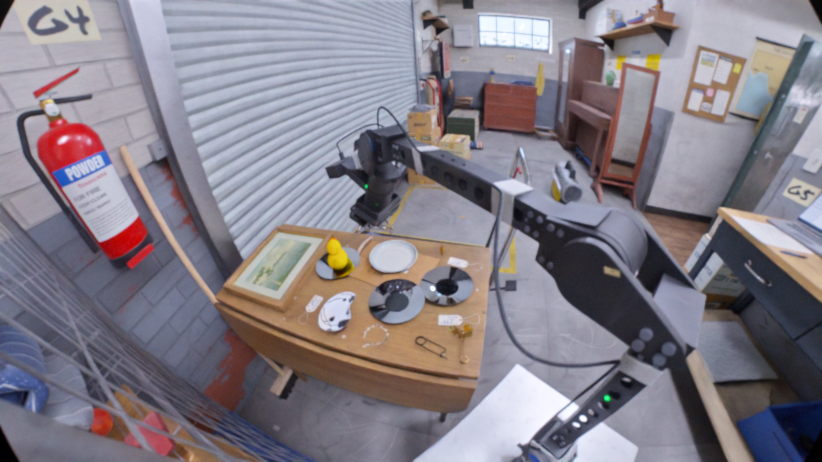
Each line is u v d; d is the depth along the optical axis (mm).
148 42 398
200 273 808
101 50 328
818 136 449
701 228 1900
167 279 656
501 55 4282
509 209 245
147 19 370
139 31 364
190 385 654
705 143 1580
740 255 574
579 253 164
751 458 358
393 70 2333
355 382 657
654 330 117
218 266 893
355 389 707
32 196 255
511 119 4560
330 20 1232
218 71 687
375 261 819
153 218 595
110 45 344
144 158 534
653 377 136
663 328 111
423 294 695
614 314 146
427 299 702
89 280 390
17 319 223
